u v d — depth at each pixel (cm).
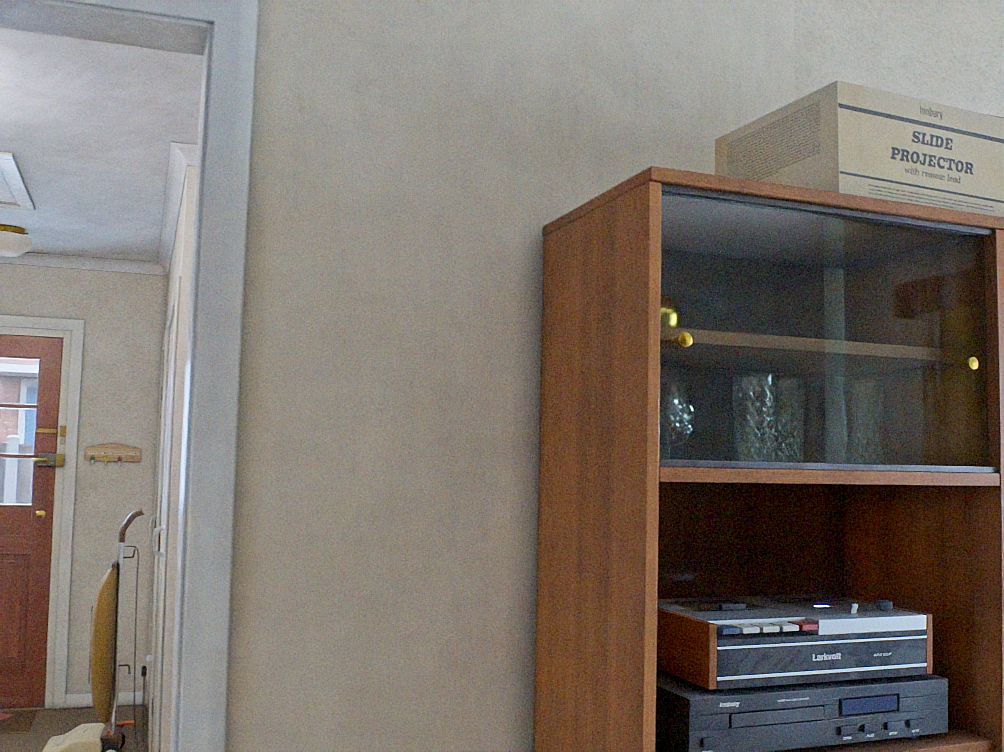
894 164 143.7
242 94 146.0
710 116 175.3
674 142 172.4
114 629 463.6
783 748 132.0
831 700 135.2
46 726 504.0
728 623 134.7
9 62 280.1
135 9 142.6
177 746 138.1
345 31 153.8
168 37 150.4
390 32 156.3
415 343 154.1
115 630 460.8
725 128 176.2
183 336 353.0
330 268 150.4
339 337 150.2
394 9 156.8
